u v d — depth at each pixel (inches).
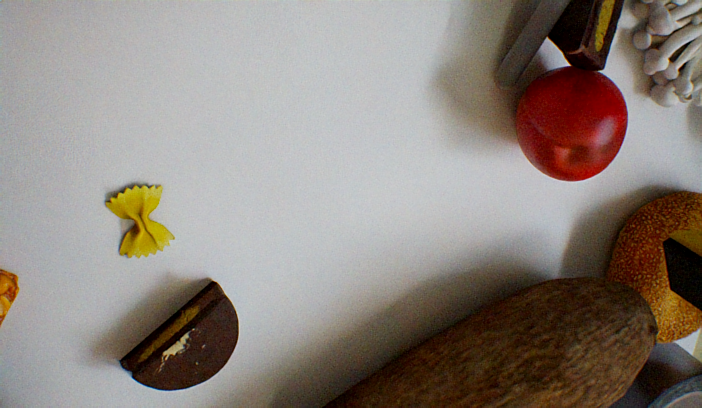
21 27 14.00
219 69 15.71
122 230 16.15
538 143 17.37
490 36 17.75
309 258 18.07
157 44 15.07
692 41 19.40
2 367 16.20
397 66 17.16
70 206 15.56
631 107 20.05
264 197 17.10
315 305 18.60
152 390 17.78
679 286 5.89
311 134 16.98
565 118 16.89
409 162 18.15
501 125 18.73
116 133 15.39
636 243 20.51
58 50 14.40
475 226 19.52
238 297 17.75
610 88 17.12
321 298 18.59
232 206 16.89
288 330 18.57
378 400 18.18
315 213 17.71
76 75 14.70
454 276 19.84
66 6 14.18
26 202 15.19
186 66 15.44
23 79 14.35
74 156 15.23
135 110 15.37
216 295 16.89
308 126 16.89
